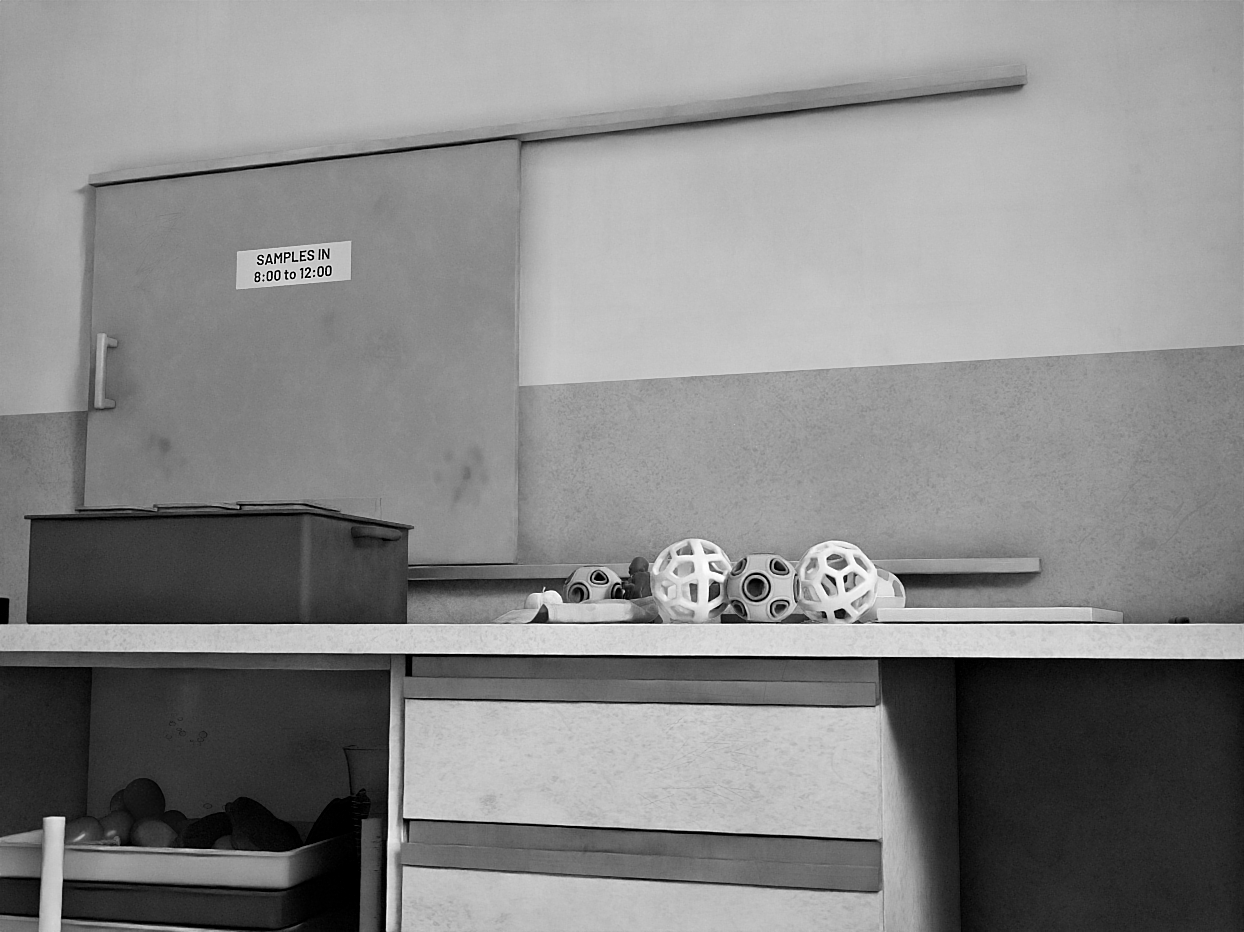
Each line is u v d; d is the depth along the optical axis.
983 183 2.034
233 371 2.356
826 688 1.452
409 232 2.278
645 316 2.175
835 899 1.434
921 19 2.085
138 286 2.432
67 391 2.499
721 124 2.166
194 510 1.944
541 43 2.275
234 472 2.337
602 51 2.240
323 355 2.306
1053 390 1.976
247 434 2.336
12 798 2.229
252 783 2.288
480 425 2.207
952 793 1.904
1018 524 1.974
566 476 2.191
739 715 1.482
